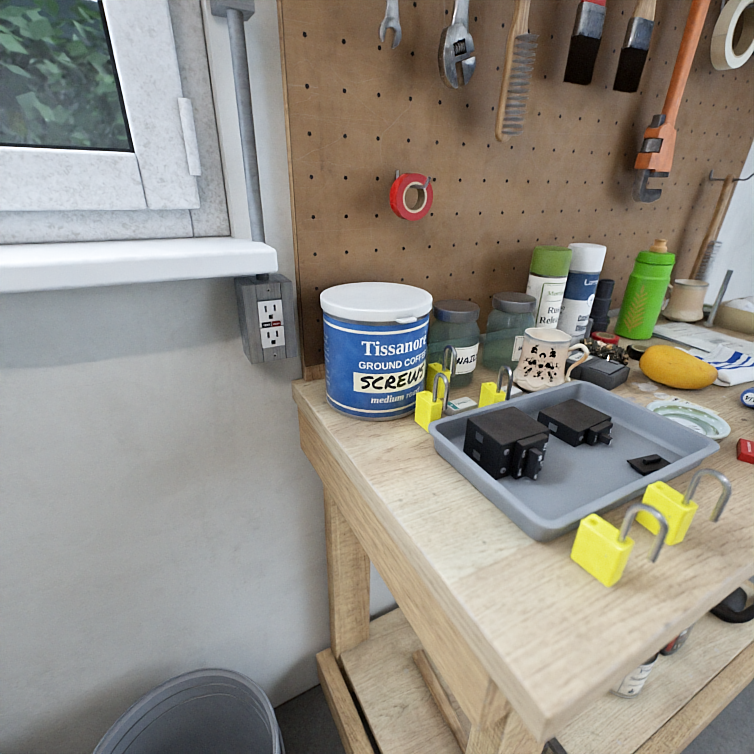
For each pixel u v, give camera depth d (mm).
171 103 488
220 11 460
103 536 657
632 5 701
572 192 804
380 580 1053
